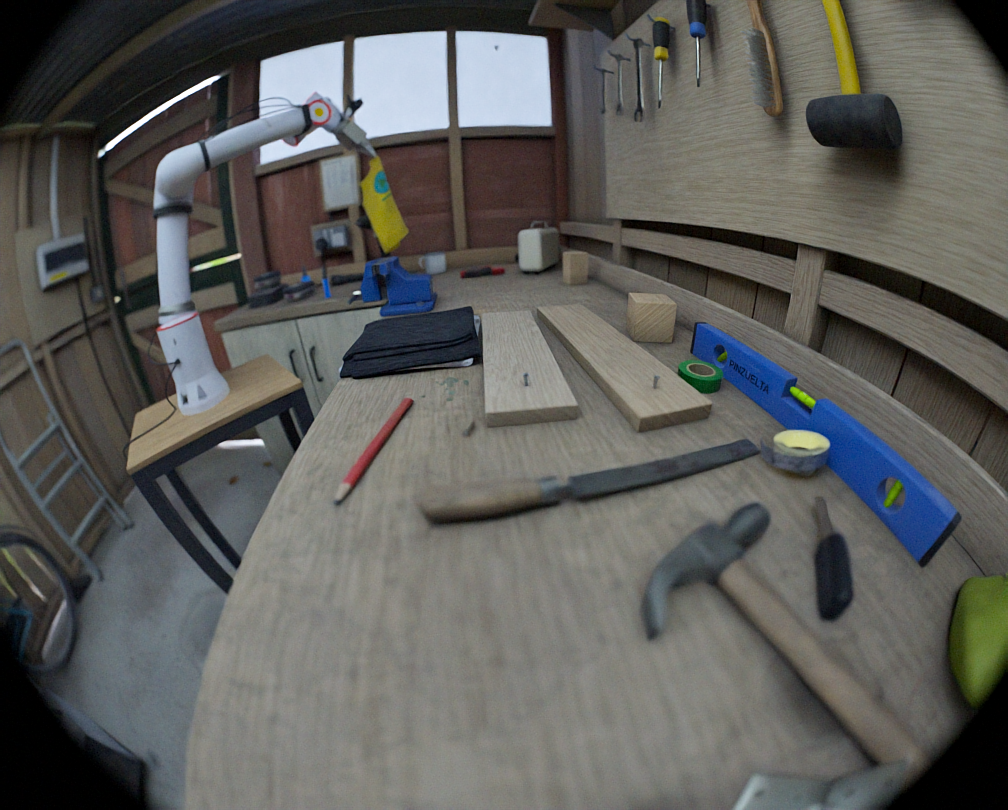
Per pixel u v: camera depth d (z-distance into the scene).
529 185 1.353
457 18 0.933
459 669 0.138
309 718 0.095
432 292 0.811
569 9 0.546
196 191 1.051
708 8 0.279
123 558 0.753
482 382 0.443
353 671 0.129
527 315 0.638
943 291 0.154
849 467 0.214
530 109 1.231
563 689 0.126
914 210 0.145
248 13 0.552
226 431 0.569
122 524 0.892
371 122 1.153
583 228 1.137
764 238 0.432
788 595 0.146
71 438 0.740
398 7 0.873
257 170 1.070
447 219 1.369
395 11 0.866
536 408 0.346
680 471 0.261
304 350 1.065
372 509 0.249
